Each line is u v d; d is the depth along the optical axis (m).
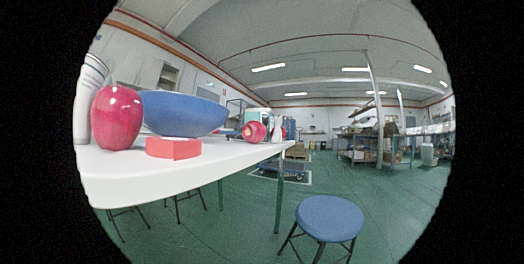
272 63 3.398
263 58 3.151
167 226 0.449
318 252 0.212
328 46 2.288
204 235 0.501
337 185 1.355
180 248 0.319
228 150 0.189
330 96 5.825
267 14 1.622
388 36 1.187
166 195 0.057
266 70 3.852
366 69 2.638
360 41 1.769
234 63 3.414
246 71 3.949
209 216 0.721
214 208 0.850
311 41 2.246
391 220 0.369
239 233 0.590
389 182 1.002
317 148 5.783
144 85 1.278
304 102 6.667
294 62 3.242
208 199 0.982
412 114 3.426
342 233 0.207
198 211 0.750
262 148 0.247
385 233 0.288
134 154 0.070
